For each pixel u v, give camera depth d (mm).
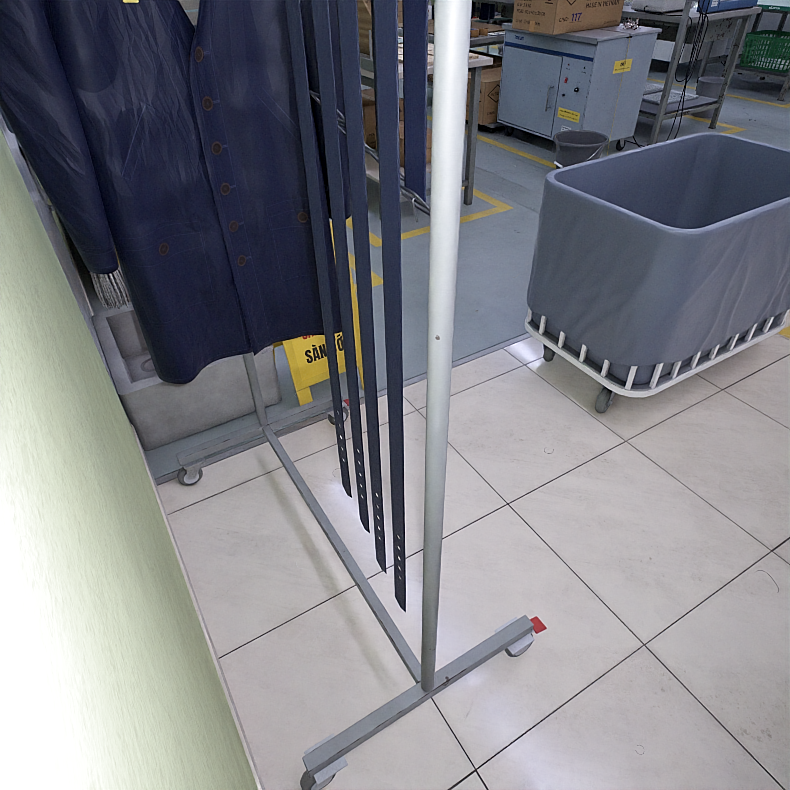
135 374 2120
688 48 5814
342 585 1488
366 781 1148
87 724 227
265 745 1203
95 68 969
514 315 2484
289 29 635
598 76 3637
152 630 505
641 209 2177
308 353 1935
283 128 1185
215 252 1254
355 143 591
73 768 195
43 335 565
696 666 1307
